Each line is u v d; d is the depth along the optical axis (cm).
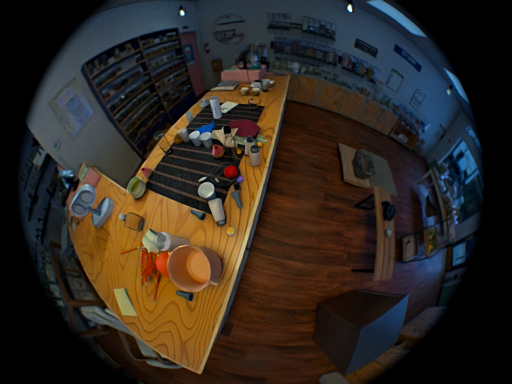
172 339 22.8
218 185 60.7
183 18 112.4
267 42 197.9
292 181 174.3
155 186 62.2
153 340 19.2
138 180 60.1
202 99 109.9
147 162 71.8
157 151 76.1
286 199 161.9
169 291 36.8
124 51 69.7
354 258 116.3
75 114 48.4
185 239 46.7
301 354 55.4
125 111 123.4
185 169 66.9
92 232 44.8
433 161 147.0
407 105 150.3
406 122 175.7
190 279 36.8
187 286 30.4
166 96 195.9
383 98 190.6
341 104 238.1
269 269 122.0
